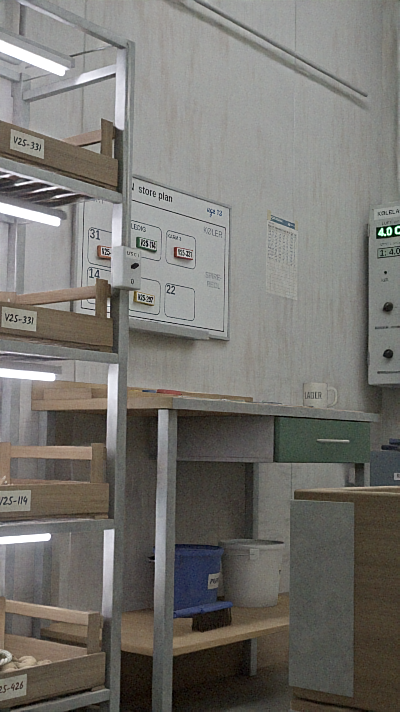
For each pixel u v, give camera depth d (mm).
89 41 3105
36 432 2866
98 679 2410
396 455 4009
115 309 2520
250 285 3705
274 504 3761
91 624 2413
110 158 2524
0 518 2207
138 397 2602
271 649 3704
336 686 936
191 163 3468
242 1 3746
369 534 930
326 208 4143
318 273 4072
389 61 4547
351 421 3317
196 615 2776
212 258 3512
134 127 3249
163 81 3372
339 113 4259
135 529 3167
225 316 3555
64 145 2403
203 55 3548
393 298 4198
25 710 2219
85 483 2405
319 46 4158
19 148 2292
